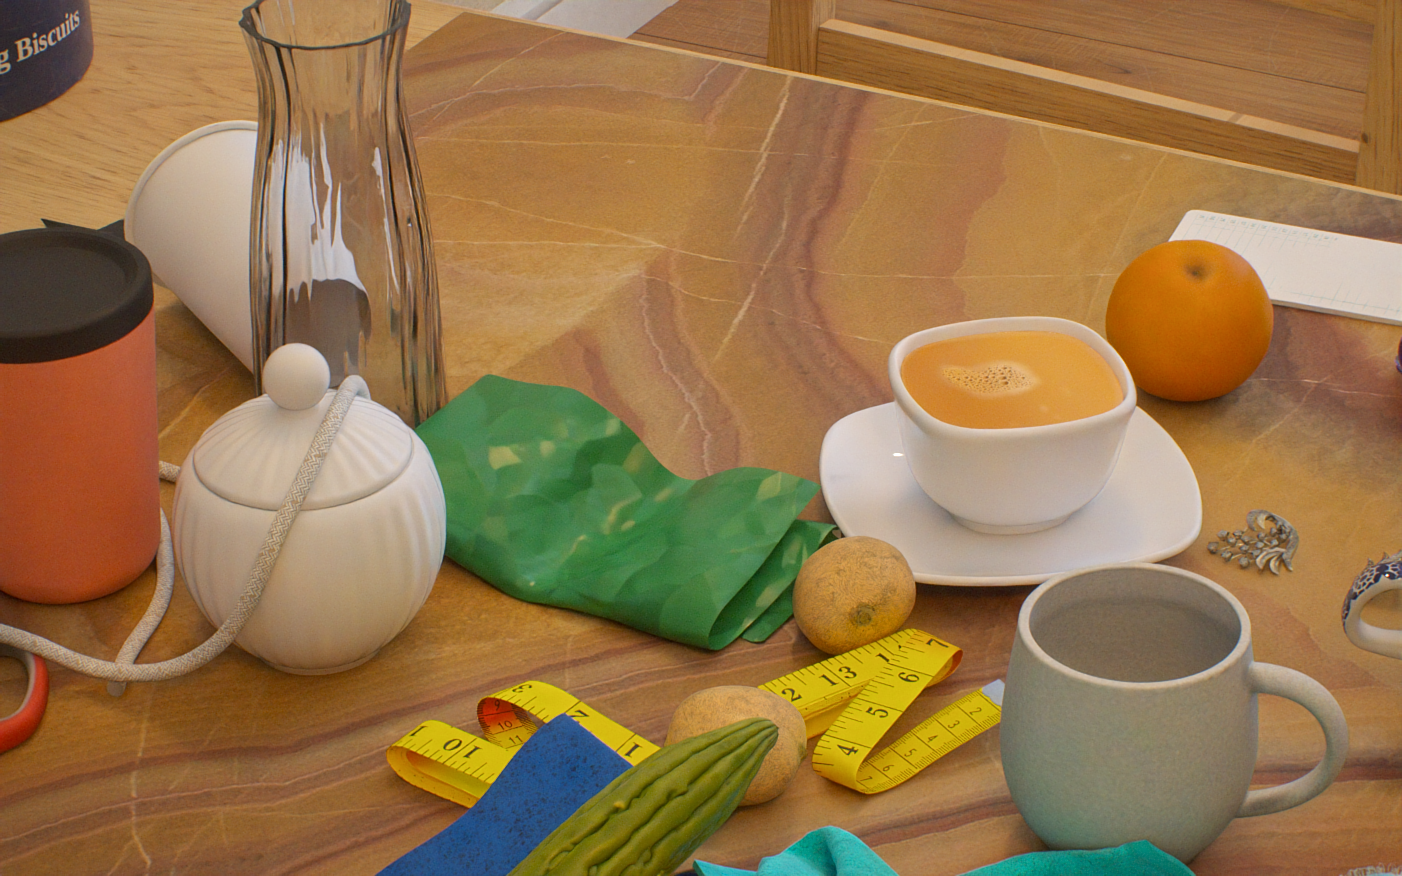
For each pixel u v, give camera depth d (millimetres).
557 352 1580
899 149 1752
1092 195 1704
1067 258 1648
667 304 1617
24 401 1346
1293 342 1574
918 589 1406
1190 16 3763
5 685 1360
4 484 1370
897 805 1282
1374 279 1618
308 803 1290
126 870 1257
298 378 1314
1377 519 1444
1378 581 1276
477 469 1432
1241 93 3592
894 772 1295
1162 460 1459
